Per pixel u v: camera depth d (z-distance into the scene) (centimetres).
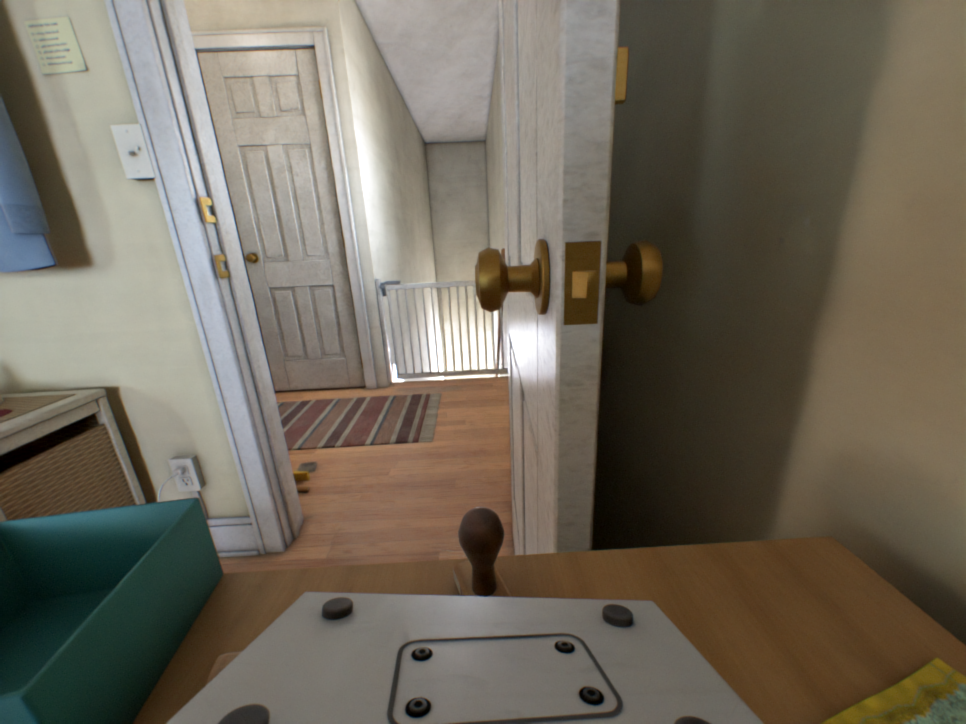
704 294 45.6
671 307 53.5
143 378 109.9
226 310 104.8
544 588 23.0
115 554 23.4
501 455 180.0
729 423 42.2
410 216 412.3
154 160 91.0
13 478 85.4
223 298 103.8
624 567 24.2
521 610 8.1
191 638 21.0
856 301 27.4
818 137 29.7
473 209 614.1
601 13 21.5
